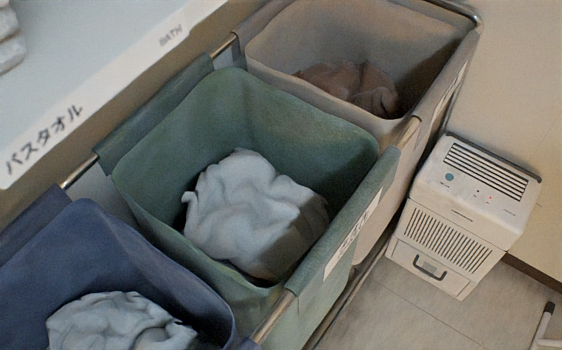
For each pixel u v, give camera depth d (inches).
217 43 36.58
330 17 44.86
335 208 40.69
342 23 44.92
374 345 53.01
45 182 28.14
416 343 52.83
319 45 48.44
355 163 34.11
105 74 9.66
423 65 42.04
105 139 29.88
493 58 38.97
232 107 38.60
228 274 25.89
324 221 36.65
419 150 45.54
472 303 55.31
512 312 54.21
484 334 52.86
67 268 31.50
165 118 32.57
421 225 48.84
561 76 35.75
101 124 30.08
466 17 36.22
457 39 37.34
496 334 52.74
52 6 11.17
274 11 38.70
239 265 33.54
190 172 39.60
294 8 40.40
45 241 28.18
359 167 34.19
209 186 35.91
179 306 40.56
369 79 41.04
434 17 39.98
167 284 34.42
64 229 28.91
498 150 46.07
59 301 32.14
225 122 40.02
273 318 22.63
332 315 55.52
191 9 11.03
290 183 36.09
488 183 42.81
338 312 51.52
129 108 31.68
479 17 35.75
